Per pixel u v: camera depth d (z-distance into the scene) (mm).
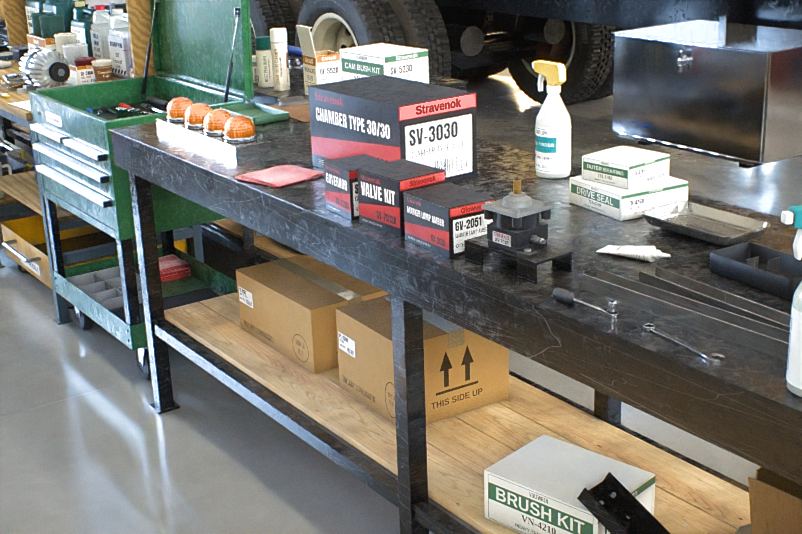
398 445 2696
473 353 3079
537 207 2237
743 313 1959
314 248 2750
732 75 5009
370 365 3106
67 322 4793
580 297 2124
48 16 5221
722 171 6746
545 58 8443
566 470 2557
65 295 4595
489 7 7355
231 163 3197
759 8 5688
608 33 8205
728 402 1776
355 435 3012
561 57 8515
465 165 2939
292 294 3447
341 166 2641
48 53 4789
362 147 2930
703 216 2529
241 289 3674
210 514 3321
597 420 3047
